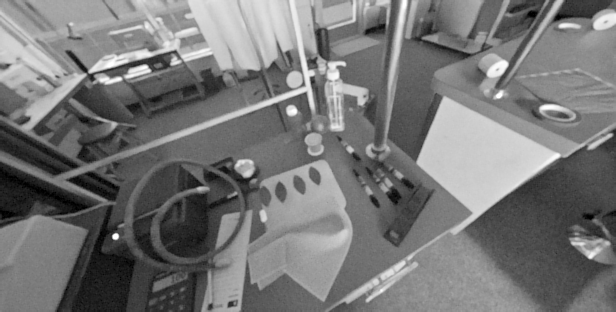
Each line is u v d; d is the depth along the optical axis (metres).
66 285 0.359
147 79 2.792
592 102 0.640
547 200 1.320
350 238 0.453
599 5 2.796
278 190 0.549
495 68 0.787
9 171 0.969
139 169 2.098
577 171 1.430
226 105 2.785
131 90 2.912
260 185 0.590
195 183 0.553
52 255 0.357
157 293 0.415
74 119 2.261
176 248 0.464
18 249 0.321
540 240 1.170
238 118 2.515
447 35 2.920
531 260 1.111
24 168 0.442
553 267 1.077
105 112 2.613
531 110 0.654
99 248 0.419
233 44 1.471
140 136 2.537
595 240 1.073
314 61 2.239
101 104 2.542
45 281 0.334
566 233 1.175
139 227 0.395
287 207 0.527
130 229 0.378
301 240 0.459
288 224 0.493
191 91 3.263
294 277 0.415
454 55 2.885
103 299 0.385
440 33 3.200
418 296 1.070
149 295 0.414
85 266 0.382
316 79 1.963
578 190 1.337
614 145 1.533
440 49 3.080
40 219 0.364
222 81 3.370
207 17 1.314
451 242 1.226
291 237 0.466
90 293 0.370
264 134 2.218
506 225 1.250
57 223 0.385
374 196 0.503
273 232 0.483
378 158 0.587
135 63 2.317
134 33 2.289
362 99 2.156
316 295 0.388
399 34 0.348
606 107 0.618
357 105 2.090
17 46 2.165
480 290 1.052
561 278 1.041
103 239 0.435
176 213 0.413
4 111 1.069
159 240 0.383
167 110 2.922
